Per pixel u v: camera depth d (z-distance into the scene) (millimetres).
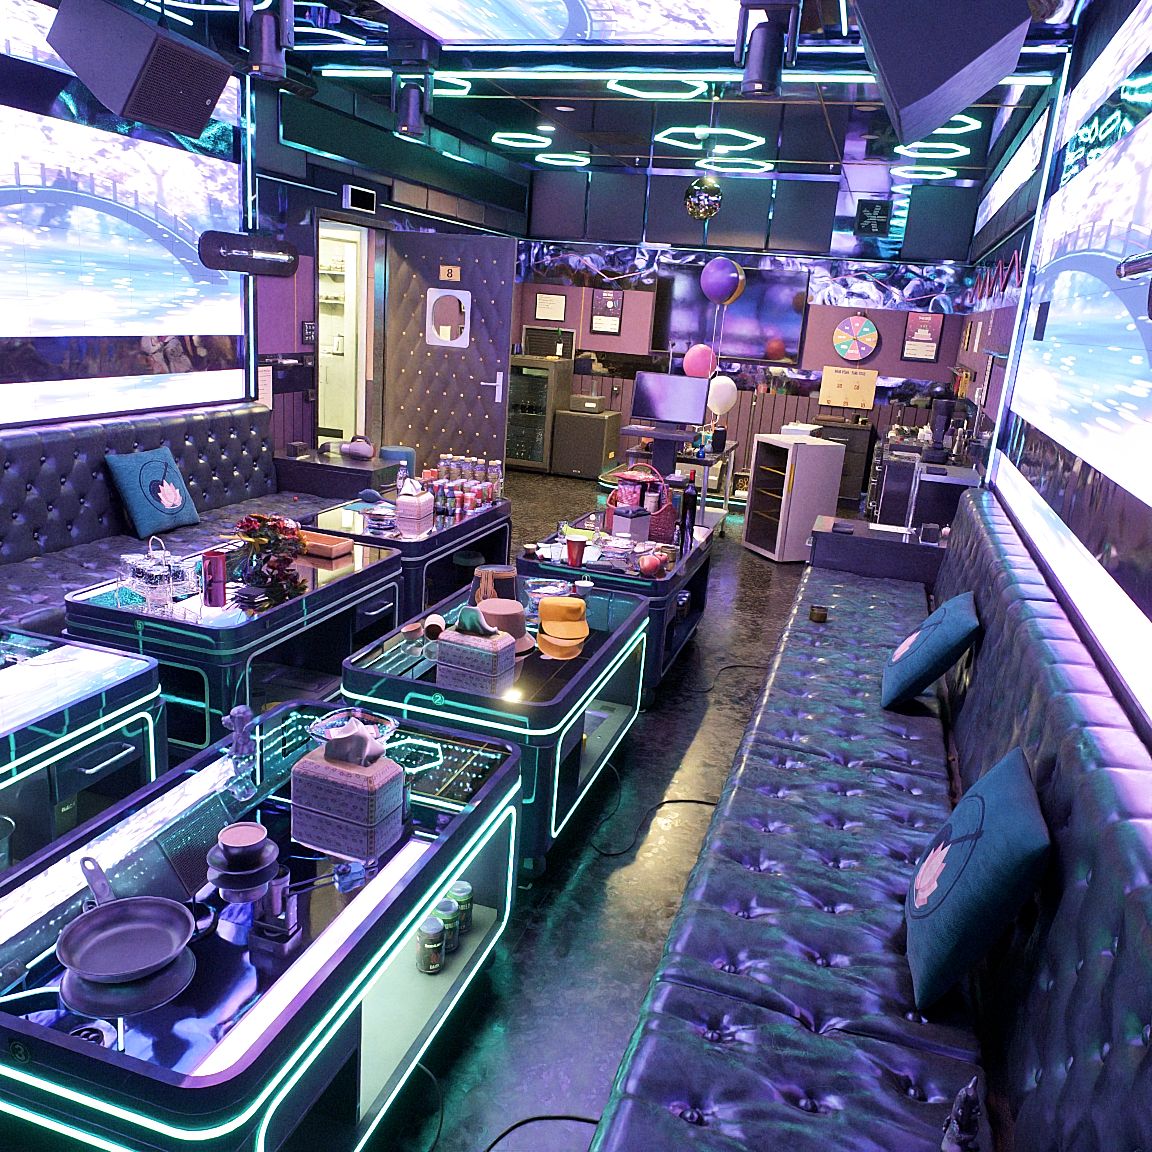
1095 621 2459
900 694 3300
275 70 4001
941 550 4966
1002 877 1769
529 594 3535
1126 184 2907
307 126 6040
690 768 3724
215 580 3551
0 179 4129
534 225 9784
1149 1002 1254
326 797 2039
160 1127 1359
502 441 7396
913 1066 1724
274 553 3821
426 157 7553
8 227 4200
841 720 3188
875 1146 1549
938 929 1864
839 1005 1861
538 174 9652
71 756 2488
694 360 7017
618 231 9548
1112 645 2269
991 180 7664
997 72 3350
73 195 4499
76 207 4526
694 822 3332
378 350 7555
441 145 7780
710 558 5071
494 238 7039
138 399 5088
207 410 5460
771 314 9259
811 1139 1547
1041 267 4420
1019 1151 1580
